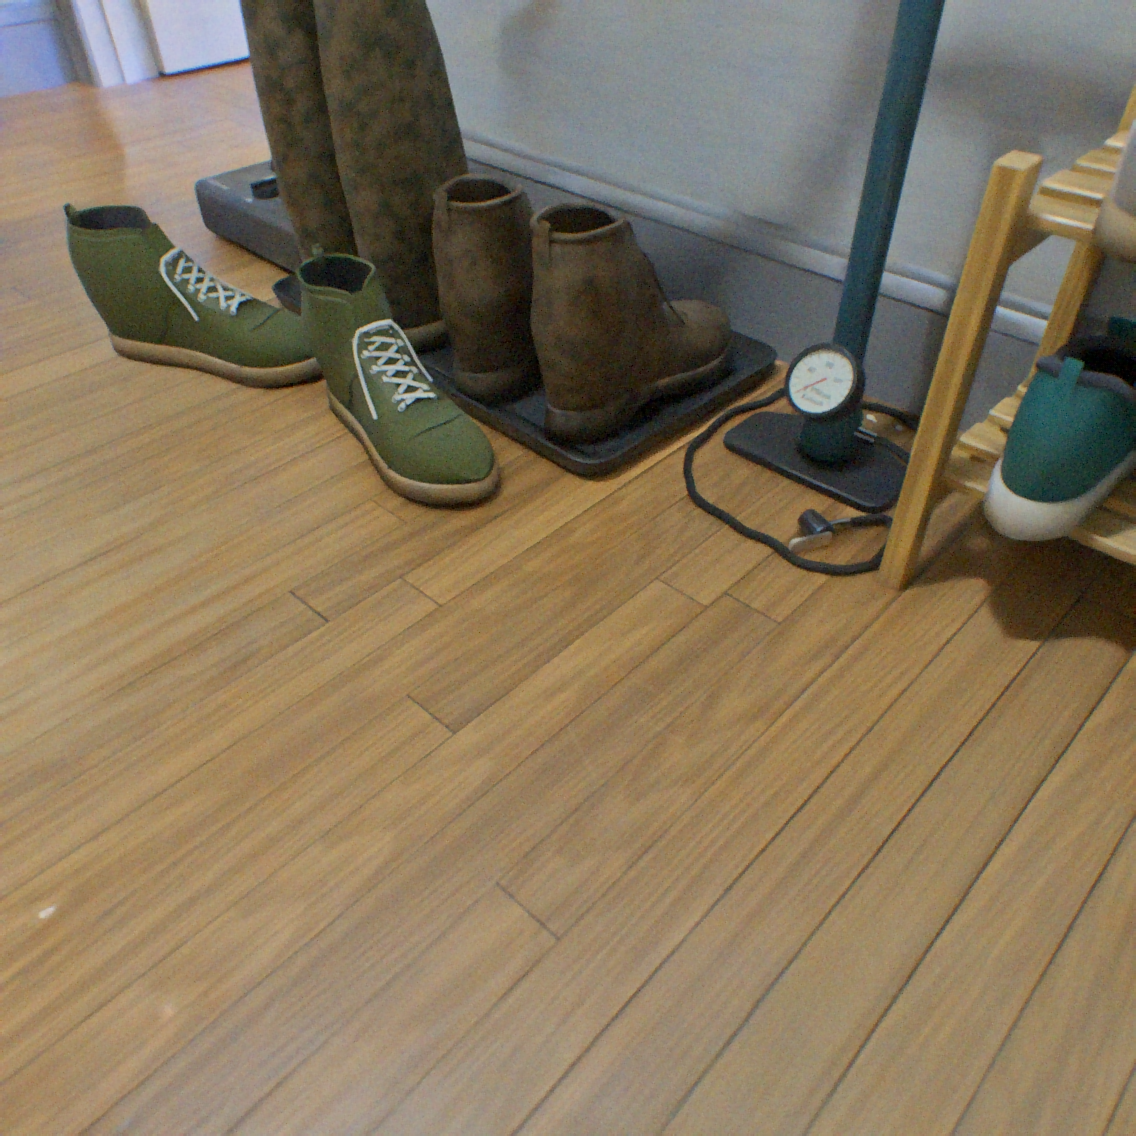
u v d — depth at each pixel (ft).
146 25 6.732
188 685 2.507
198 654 2.592
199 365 3.727
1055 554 2.880
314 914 2.017
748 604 2.724
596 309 2.961
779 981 1.902
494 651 2.591
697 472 3.217
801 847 2.128
